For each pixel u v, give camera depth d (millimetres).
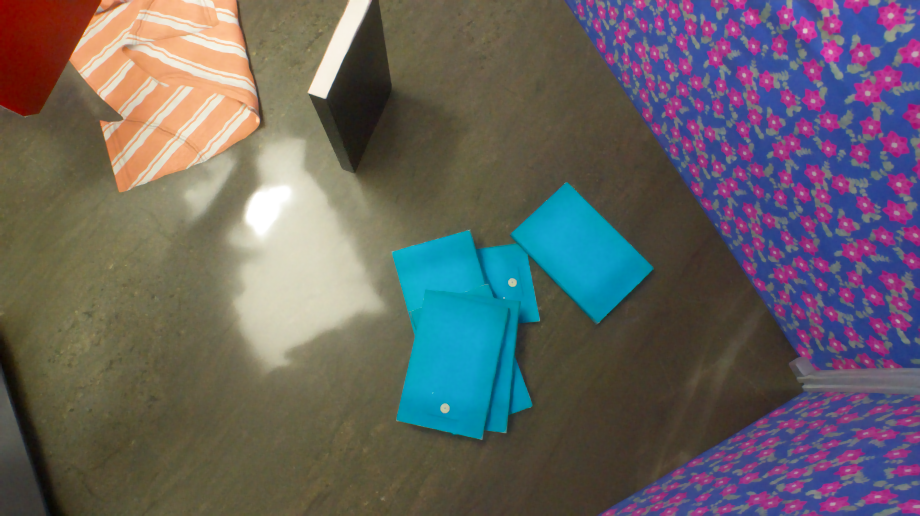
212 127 796
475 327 690
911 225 489
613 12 747
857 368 633
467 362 686
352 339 729
